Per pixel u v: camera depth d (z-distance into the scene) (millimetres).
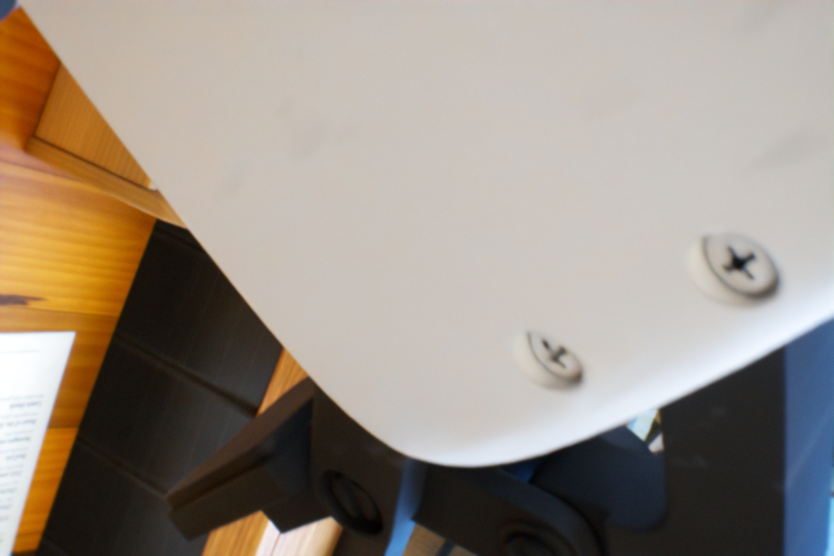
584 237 66
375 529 124
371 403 94
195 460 885
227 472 135
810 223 57
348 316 87
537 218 67
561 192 65
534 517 111
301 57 71
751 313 63
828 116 52
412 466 112
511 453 89
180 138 88
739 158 56
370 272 81
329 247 83
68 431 831
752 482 91
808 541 99
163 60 83
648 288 66
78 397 827
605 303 69
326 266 85
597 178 62
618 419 79
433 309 79
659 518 105
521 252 70
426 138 68
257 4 71
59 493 932
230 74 77
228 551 833
